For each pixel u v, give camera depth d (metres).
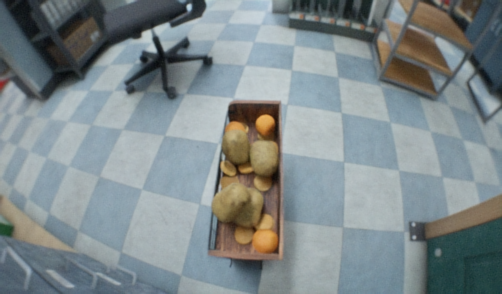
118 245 0.718
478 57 1.273
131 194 0.836
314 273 0.672
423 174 0.849
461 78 1.268
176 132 1.000
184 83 1.184
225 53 1.327
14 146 1.007
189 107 1.082
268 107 0.587
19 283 0.168
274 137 0.624
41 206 0.782
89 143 0.986
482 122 1.021
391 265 0.659
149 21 0.771
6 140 1.047
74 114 1.117
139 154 0.941
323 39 1.416
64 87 1.298
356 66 1.250
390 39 1.017
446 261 0.528
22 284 0.172
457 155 0.893
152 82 1.210
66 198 0.815
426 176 0.842
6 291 0.127
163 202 0.820
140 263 0.687
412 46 0.999
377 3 1.341
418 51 0.975
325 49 1.344
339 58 1.290
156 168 0.901
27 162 0.929
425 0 2.415
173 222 0.777
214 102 1.093
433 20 0.797
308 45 1.366
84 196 0.824
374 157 0.905
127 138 0.992
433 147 0.924
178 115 1.056
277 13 1.656
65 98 1.219
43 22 0.794
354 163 0.893
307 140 0.959
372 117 1.027
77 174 0.886
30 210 0.764
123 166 0.908
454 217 0.552
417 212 0.758
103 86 1.237
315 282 0.655
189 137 0.982
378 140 0.953
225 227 0.494
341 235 0.738
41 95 1.202
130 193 0.838
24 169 0.901
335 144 0.945
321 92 1.118
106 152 0.952
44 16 0.777
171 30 1.570
